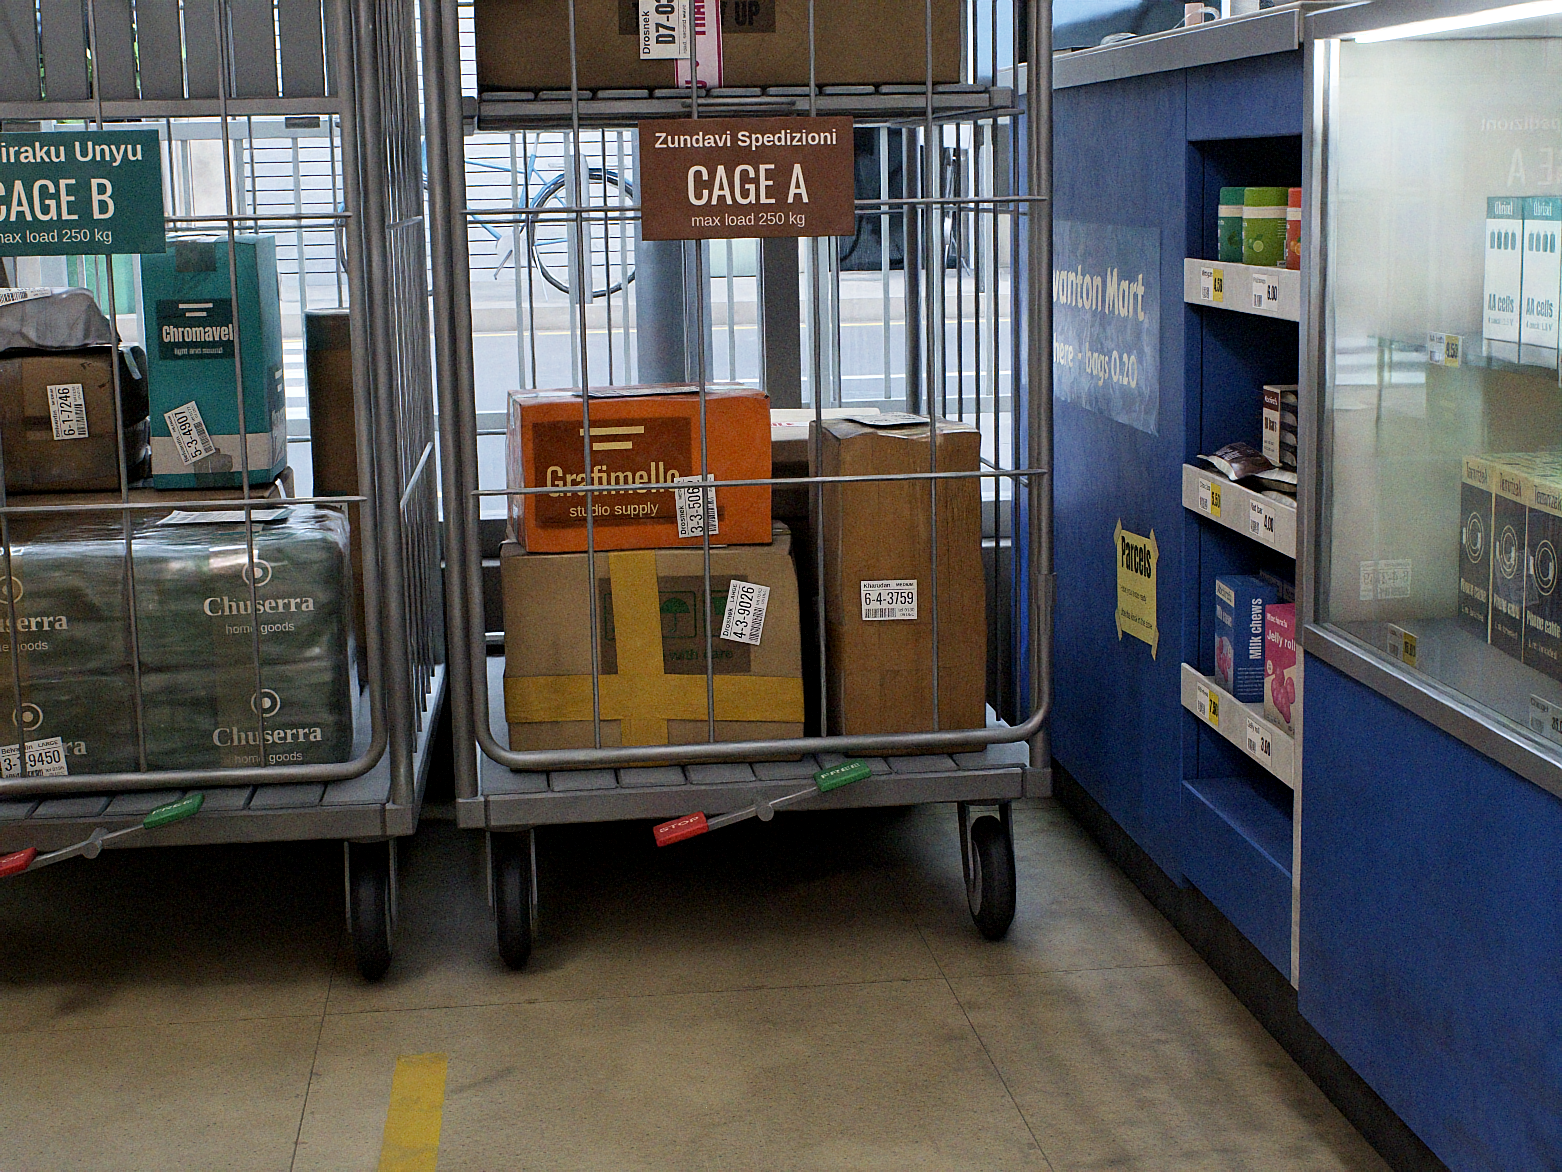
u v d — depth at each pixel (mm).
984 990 2298
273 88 2792
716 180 2209
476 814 2308
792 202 2221
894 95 2290
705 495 2267
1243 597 2132
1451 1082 1637
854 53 2285
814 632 2493
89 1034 2232
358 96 2173
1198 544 2244
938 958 2394
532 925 2528
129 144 2134
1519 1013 1519
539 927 2521
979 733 2336
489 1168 1909
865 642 2383
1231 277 2054
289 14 2781
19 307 2562
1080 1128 1962
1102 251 2496
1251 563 2253
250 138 2831
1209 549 2246
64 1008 2304
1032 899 2581
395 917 2356
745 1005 2271
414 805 2294
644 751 2297
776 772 2362
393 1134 1978
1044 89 2236
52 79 2768
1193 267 2166
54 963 2439
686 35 2265
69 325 2571
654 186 2203
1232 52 1980
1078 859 2726
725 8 2266
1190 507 2208
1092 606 2604
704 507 2269
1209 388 2219
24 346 2560
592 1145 1950
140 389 2663
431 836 2881
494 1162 1921
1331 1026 1879
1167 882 2487
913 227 2946
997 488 2525
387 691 2271
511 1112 2023
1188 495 2213
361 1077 2109
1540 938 1483
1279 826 2112
